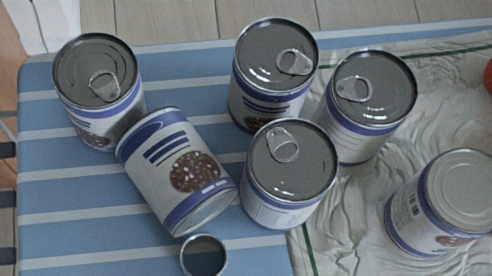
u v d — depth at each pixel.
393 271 0.523
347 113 0.466
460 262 0.526
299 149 0.457
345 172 0.551
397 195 0.510
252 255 0.526
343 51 0.592
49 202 0.538
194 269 0.521
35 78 0.577
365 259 0.526
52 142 0.556
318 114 0.516
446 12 1.647
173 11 1.634
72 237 0.528
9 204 0.554
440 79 0.583
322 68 0.585
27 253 0.523
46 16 1.445
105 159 0.552
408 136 0.564
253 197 0.473
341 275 0.521
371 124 0.463
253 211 0.502
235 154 0.556
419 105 0.574
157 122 0.481
